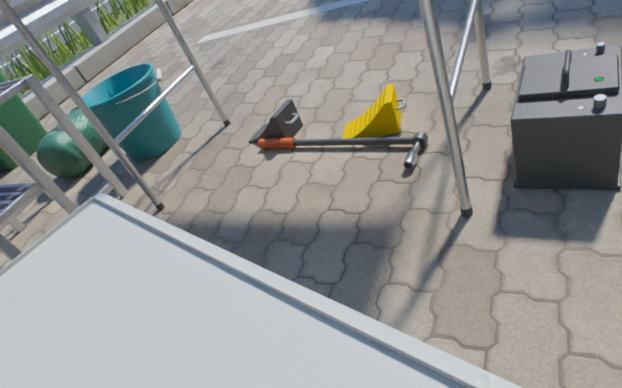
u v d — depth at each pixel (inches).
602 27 48.80
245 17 106.51
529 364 25.39
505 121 42.52
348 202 41.75
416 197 39.02
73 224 21.45
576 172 32.36
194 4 142.05
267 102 64.99
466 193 33.76
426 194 38.86
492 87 47.58
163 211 52.39
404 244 35.48
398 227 37.10
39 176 48.82
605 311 26.09
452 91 30.43
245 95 69.94
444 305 30.16
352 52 67.80
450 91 28.50
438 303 30.44
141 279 16.29
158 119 62.25
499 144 40.36
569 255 29.62
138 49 121.95
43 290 18.06
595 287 27.37
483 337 27.53
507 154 39.01
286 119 53.07
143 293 15.65
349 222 39.66
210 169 55.95
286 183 47.69
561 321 26.56
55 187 50.39
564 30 51.12
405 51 61.61
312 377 10.94
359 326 11.56
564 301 27.41
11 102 82.40
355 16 79.55
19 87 47.66
